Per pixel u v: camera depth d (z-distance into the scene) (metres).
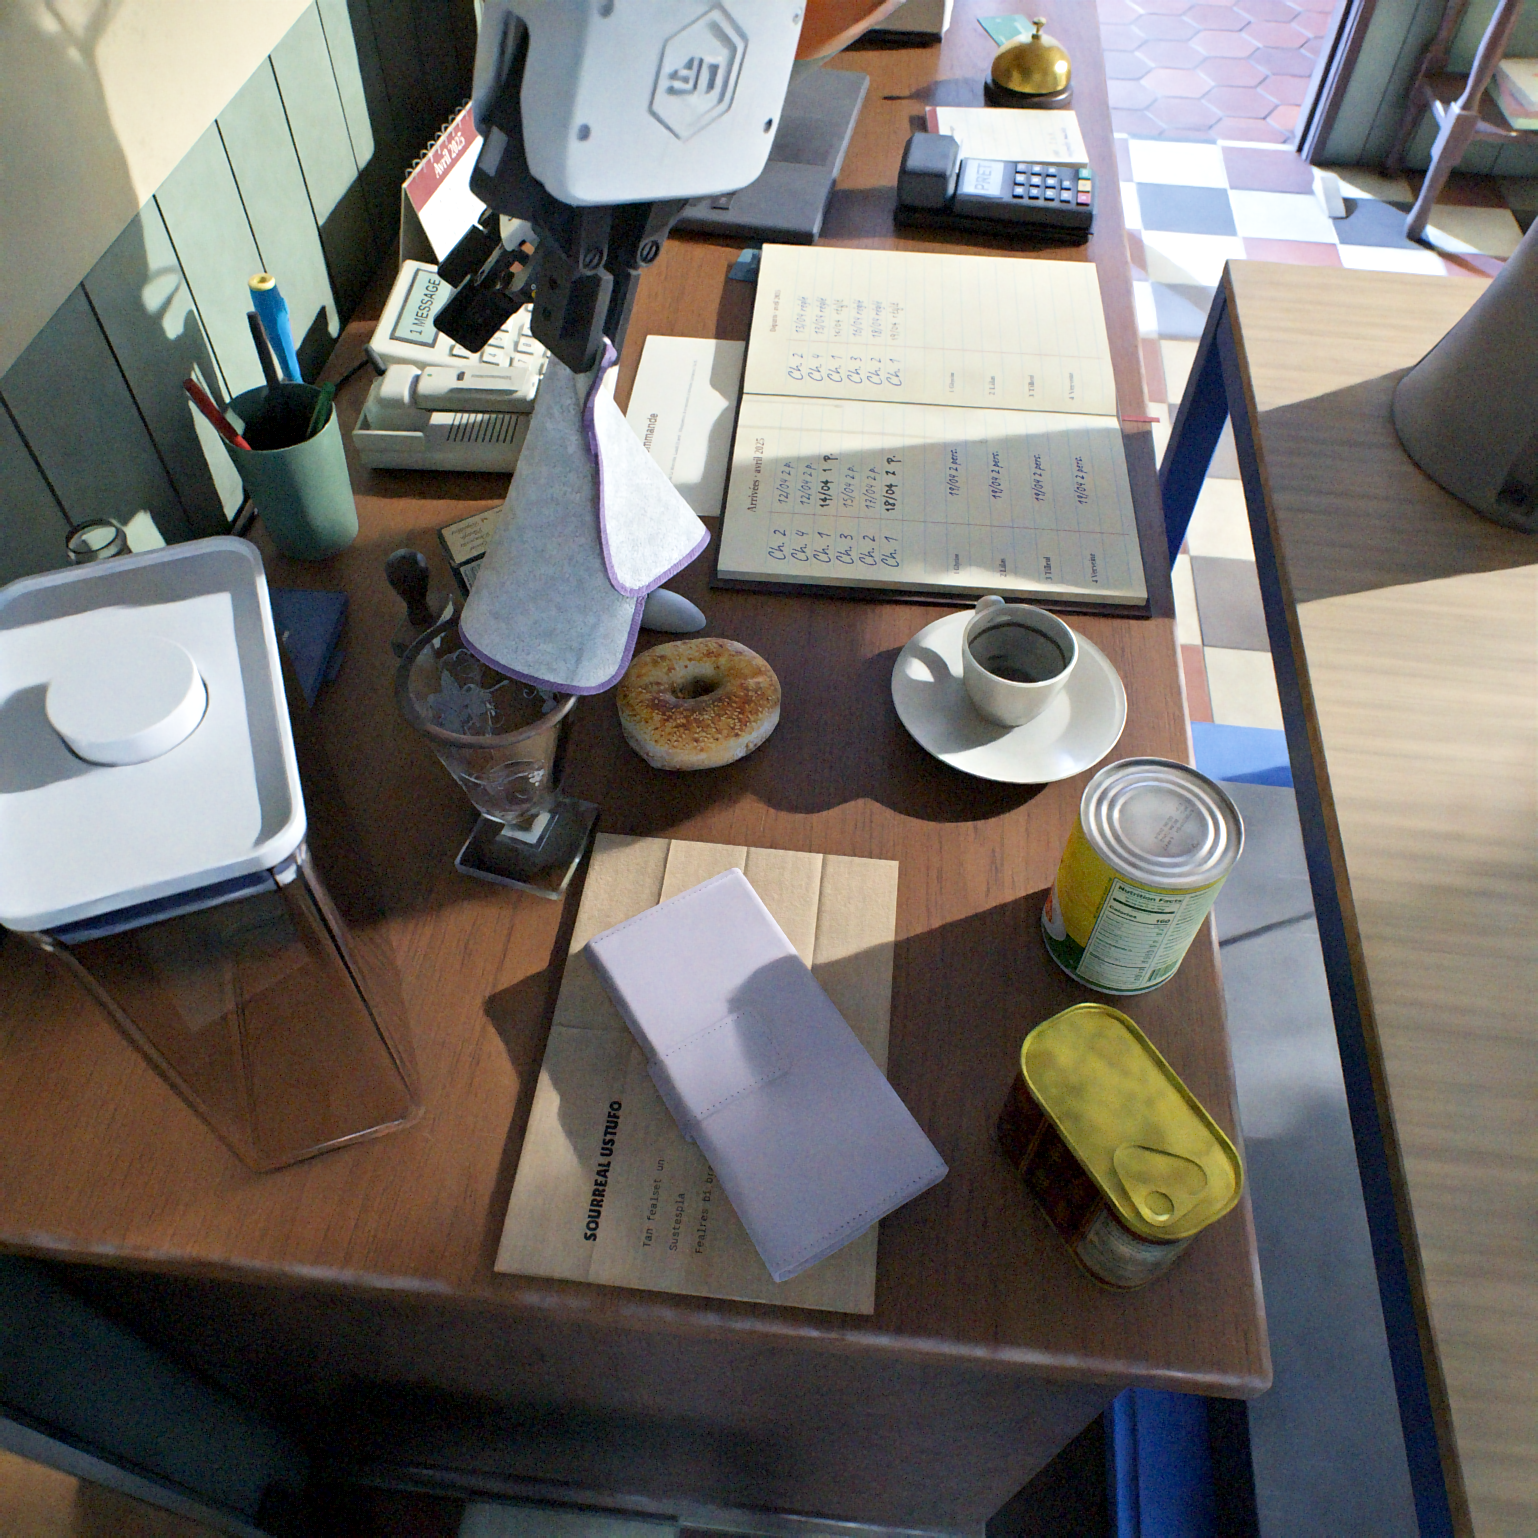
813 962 0.648
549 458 0.503
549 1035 0.620
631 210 0.448
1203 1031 0.633
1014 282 1.032
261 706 0.439
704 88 0.397
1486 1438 0.529
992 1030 0.631
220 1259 0.557
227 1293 0.697
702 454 0.907
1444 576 0.857
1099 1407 0.691
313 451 0.769
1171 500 1.274
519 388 0.854
